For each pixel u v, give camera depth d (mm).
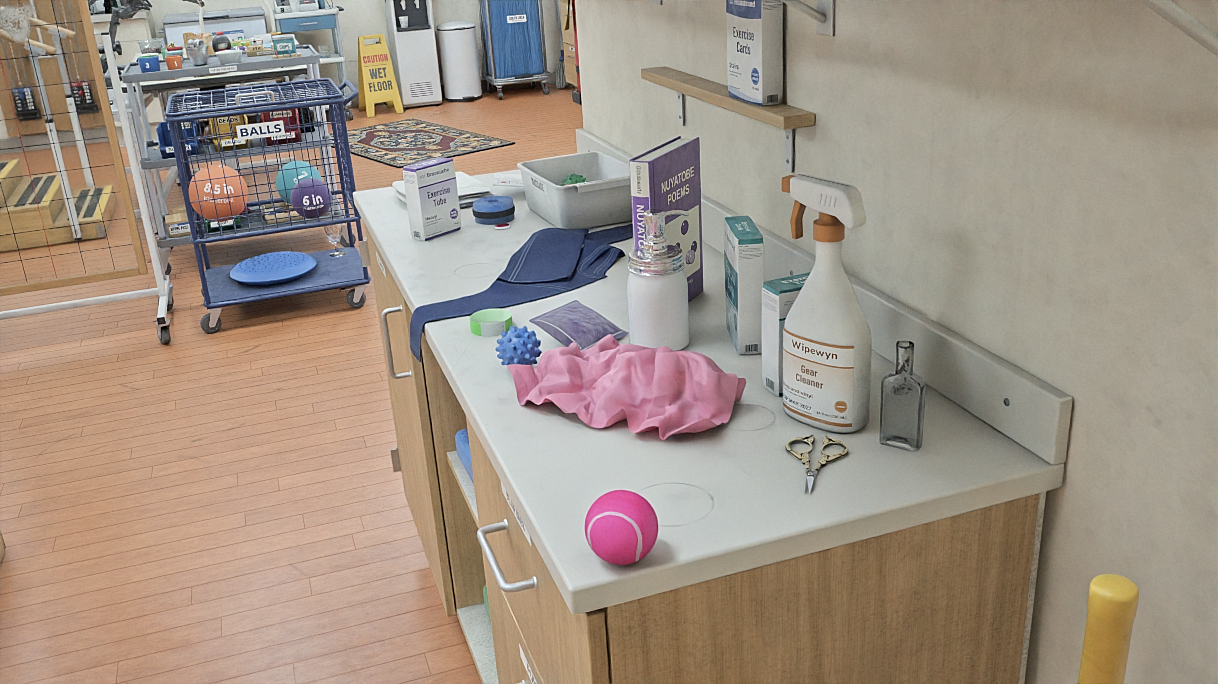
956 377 1228
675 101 1927
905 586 1093
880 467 1115
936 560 1095
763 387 1310
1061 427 1082
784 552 1016
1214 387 909
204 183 4003
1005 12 1072
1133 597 621
